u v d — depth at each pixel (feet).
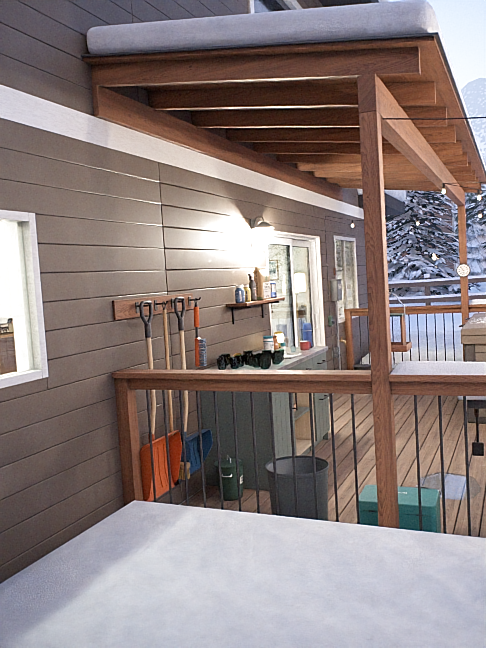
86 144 11.756
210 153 16.260
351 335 28.731
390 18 9.404
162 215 14.212
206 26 10.647
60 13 11.187
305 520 9.868
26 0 10.408
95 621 7.178
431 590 7.402
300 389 10.824
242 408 15.171
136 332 13.113
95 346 11.830
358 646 6.386
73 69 11.475
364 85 9.840
